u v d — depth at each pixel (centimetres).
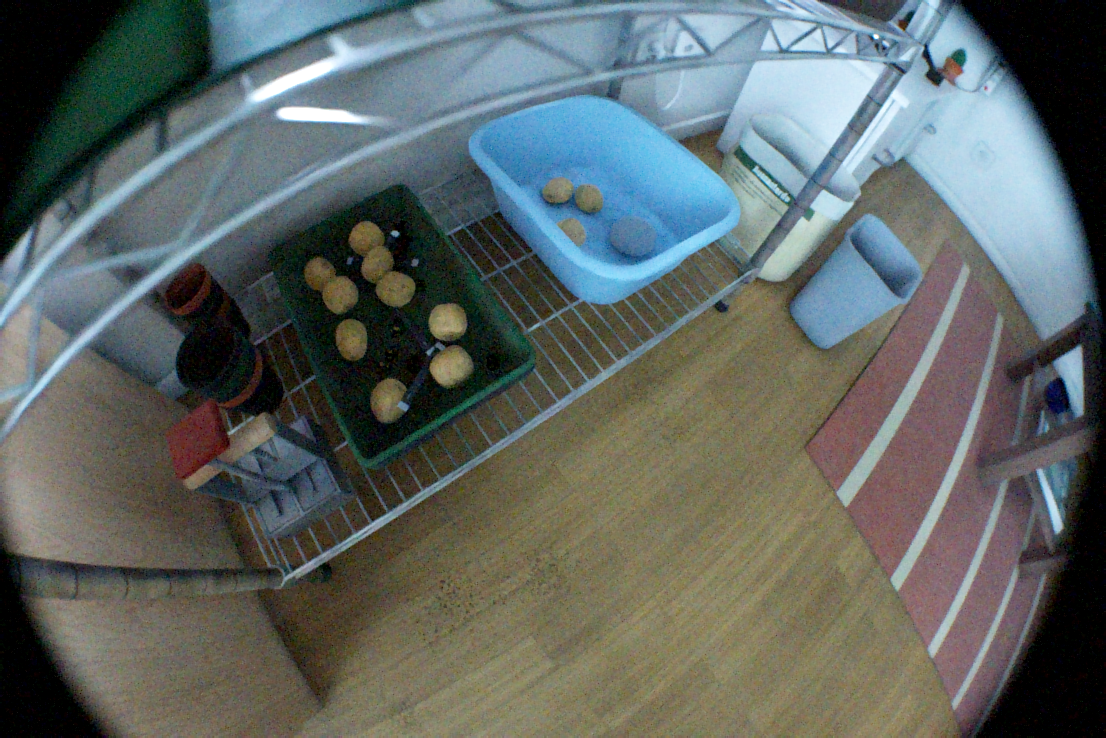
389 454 40.9
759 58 15.0
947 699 46.4
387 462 42.4
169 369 57.3
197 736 22.2
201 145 6.3
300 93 7.0
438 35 7.8
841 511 63.7
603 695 50.9
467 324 53.1
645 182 63.4
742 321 77.4
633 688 51.4
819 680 51.4
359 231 51.1
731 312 77.9
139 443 42.0
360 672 49.3
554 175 67.6
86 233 5.4
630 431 67.1
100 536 26.7
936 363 79.0
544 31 51.8
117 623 22.5
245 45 7.2
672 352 73.3
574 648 53.6
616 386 69.9
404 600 54.5
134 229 36.0
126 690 18.2
